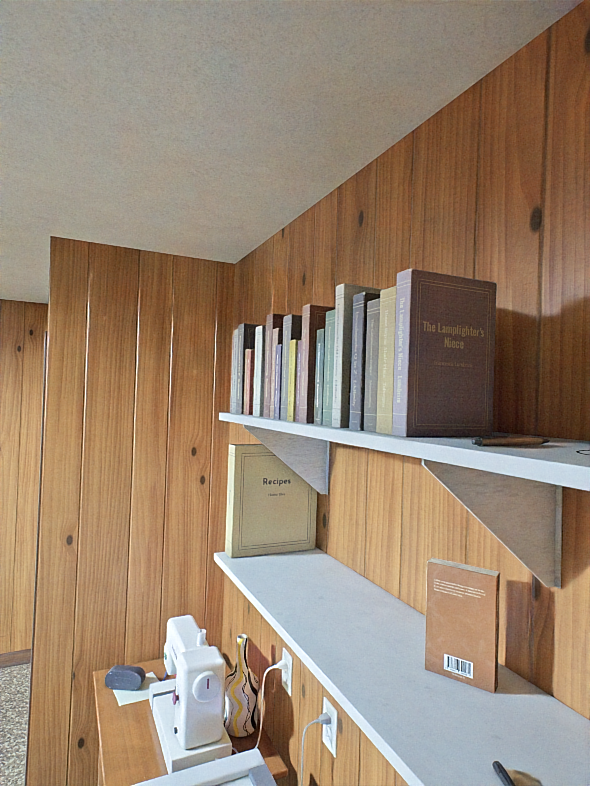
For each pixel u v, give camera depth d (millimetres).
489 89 896
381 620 969
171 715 1614
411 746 623
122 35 836
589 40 728
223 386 2212
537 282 789
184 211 1616
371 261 1222
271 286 1821
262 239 1876
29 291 3036
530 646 780
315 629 922
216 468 2201
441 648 784
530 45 820
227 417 1279
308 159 1238
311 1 751
